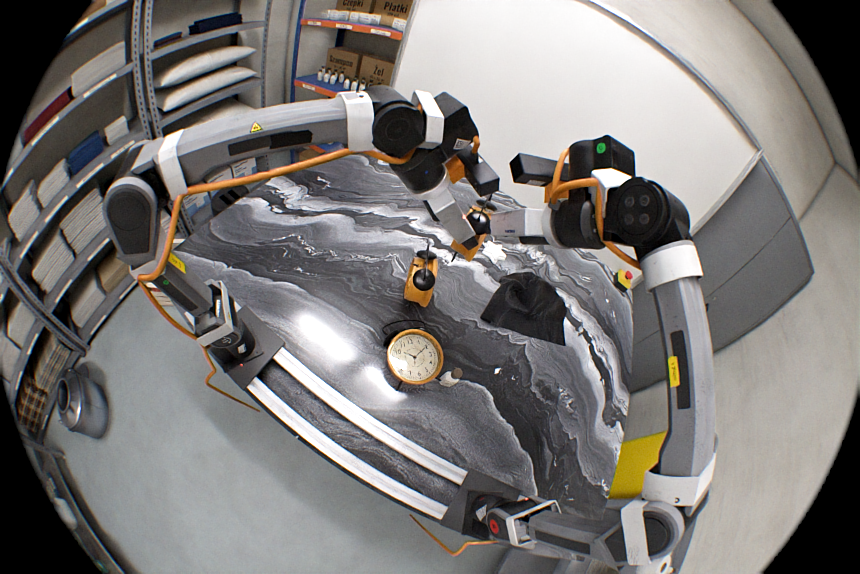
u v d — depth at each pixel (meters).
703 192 0.634
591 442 0.586
